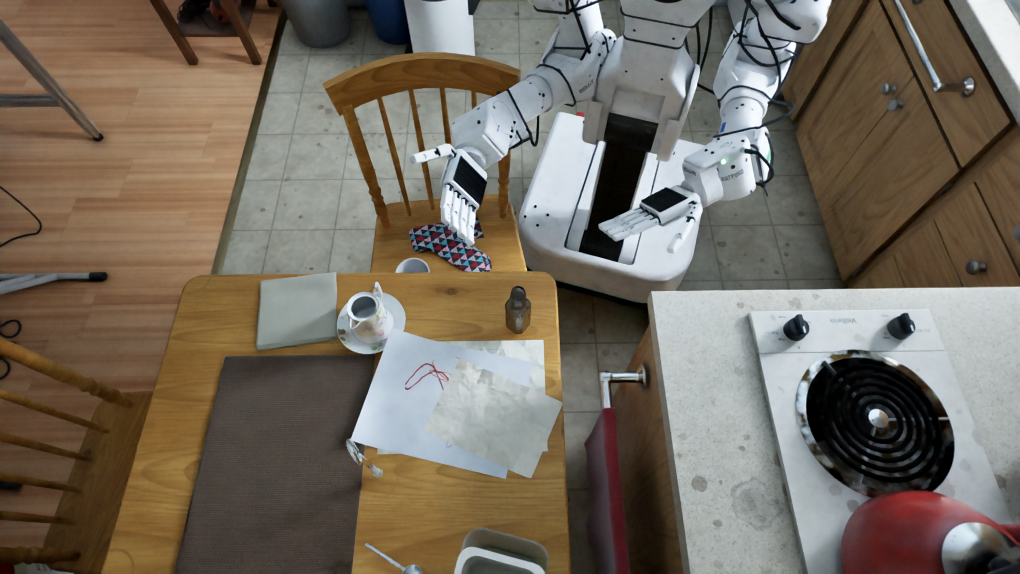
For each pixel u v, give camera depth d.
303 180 2.211
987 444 0.867
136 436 1.307
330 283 1.155
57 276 1.980
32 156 2.254
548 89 1.187
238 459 1.001
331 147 2.289
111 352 1.878
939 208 1.494
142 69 2.482
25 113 2.358
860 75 1.794
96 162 2.243
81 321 1.928
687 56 1.215
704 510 0.820
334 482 0.984
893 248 1.675
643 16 1.049
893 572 0.681
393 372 1.076
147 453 1.006
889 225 1.663
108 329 1.915
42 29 2.594
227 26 2.393
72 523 1.214
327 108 2.386
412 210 1.604
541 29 2.625
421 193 2.188
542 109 1.196
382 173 2.231
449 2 2.126
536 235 1.654
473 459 1.006
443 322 1.128
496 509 0.968
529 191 1.732
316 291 1.152
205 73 2.474
